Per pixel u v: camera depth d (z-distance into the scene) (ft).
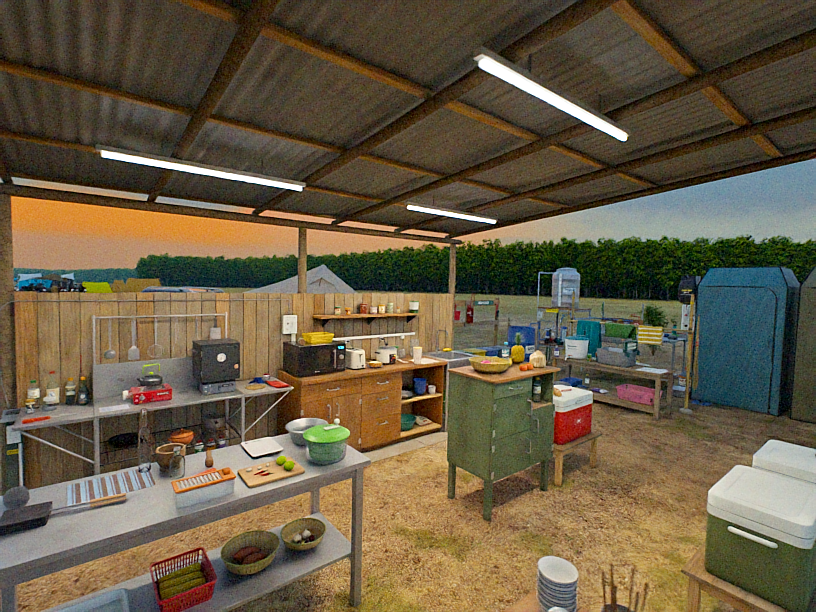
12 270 9.925
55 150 8.872
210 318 12.565
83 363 10.708
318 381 12.702
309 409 12.678
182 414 12.233
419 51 5.843
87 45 5.515
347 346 15.647
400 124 7.363
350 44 5.676
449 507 10.893
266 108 7.270
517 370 11.206
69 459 10.644
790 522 6.075
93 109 7.232
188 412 12.334
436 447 14.899
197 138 8.512
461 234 18.556
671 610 7.559
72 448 10.669
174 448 6.505
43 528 5.148
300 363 12.790
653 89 7.013
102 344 10.938
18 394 9.967
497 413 10.123
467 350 26.777
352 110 7.432
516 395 10.567
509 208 15.095
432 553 9.010
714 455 14.752
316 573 8.309
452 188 12.561
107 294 10.944
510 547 9.279
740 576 6.548
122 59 5.820
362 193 12.799
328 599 7.634
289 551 7.515
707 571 6.936
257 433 13.675
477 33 5.469
